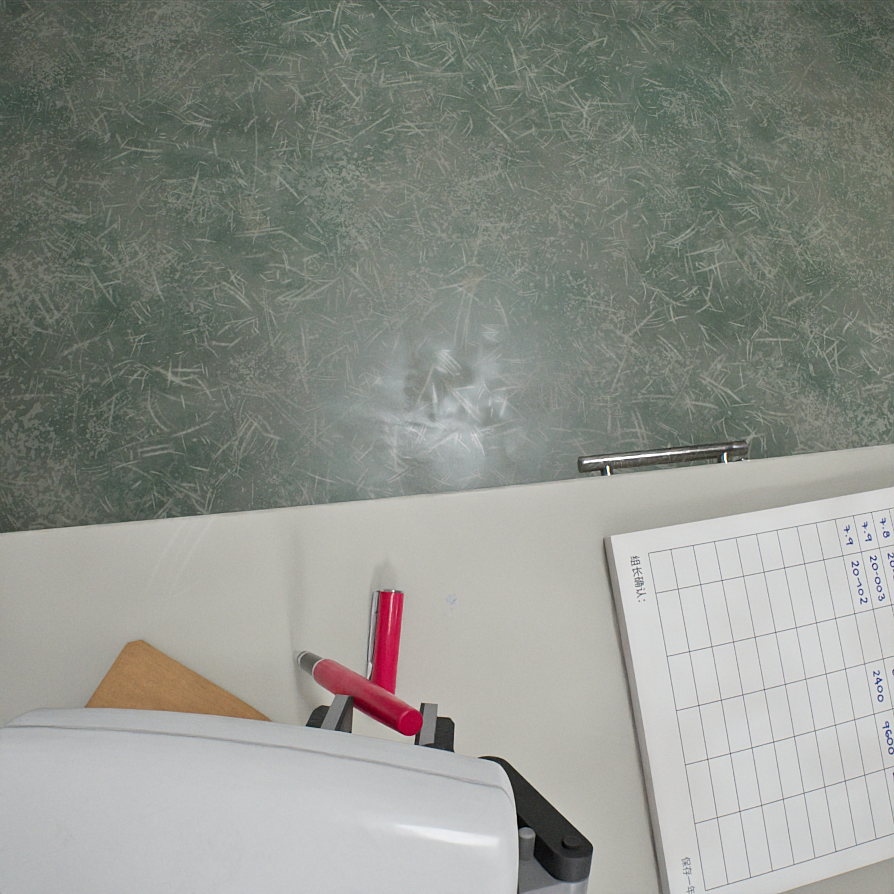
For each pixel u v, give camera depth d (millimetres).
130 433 1257
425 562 388
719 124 1575
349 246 1388
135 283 1317
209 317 1322
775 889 361
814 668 390
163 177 1370
